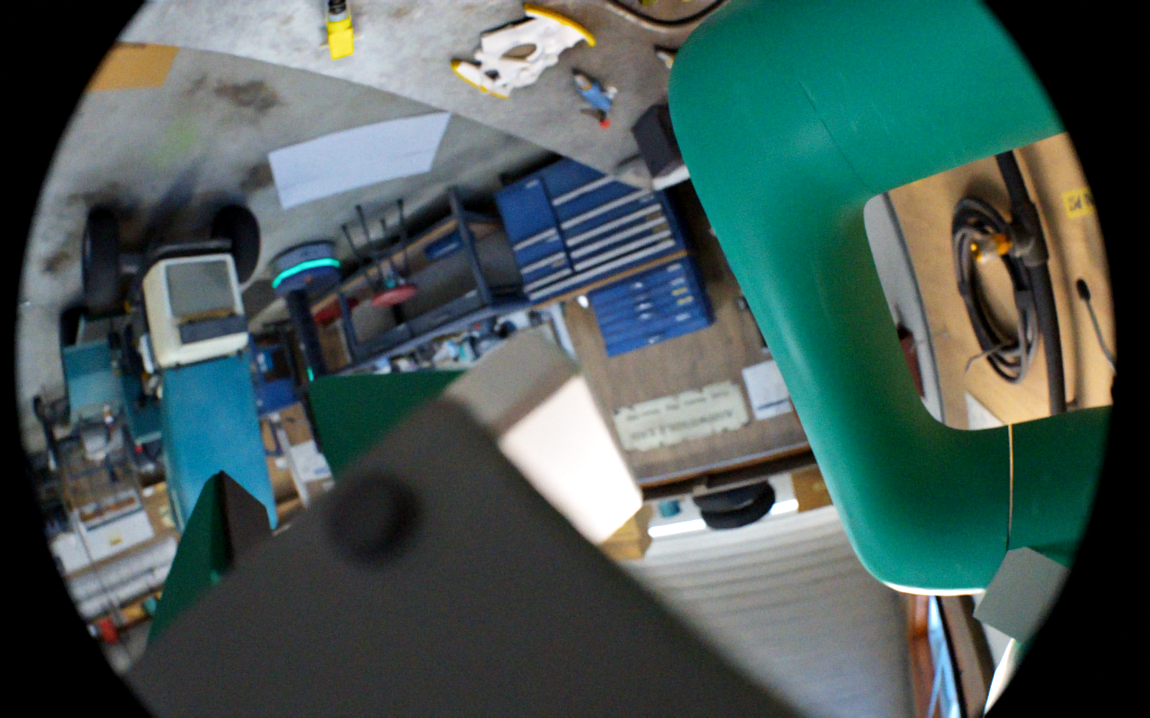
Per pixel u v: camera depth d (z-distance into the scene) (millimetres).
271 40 279
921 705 1306
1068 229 260
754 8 104
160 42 201
